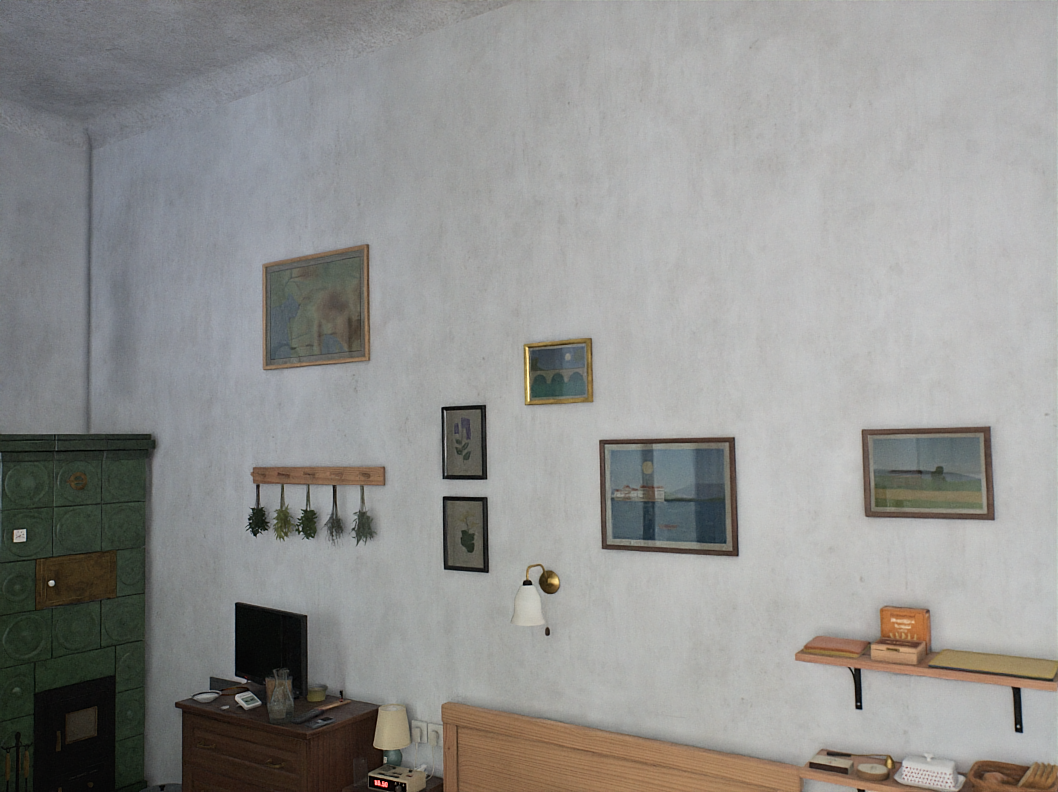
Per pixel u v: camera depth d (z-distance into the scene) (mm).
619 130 3411
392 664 3948
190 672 4726
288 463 4365
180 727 4756
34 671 4397
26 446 4374
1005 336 2660
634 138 3374
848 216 2926
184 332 4860
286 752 3700
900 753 2780
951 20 2774
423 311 3921
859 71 2923
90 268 5392
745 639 3066
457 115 3855
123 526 4791
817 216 2982
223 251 4700
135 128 5168
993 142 2697
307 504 4199
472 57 3820
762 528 3047
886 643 2664
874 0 2905
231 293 4651
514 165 3678
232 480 4593
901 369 2818
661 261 3293
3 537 4301
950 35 2774
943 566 2731
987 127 2707
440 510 3829
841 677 2886
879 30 2893
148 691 4923
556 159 3565
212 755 3949
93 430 5312
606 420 3397
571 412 3484
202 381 4758
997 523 2654
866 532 2859
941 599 2731
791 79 3048
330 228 4262
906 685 2777
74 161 5354
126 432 5126
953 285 2744
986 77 2714
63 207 5286
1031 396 2617
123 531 4796
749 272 3105
